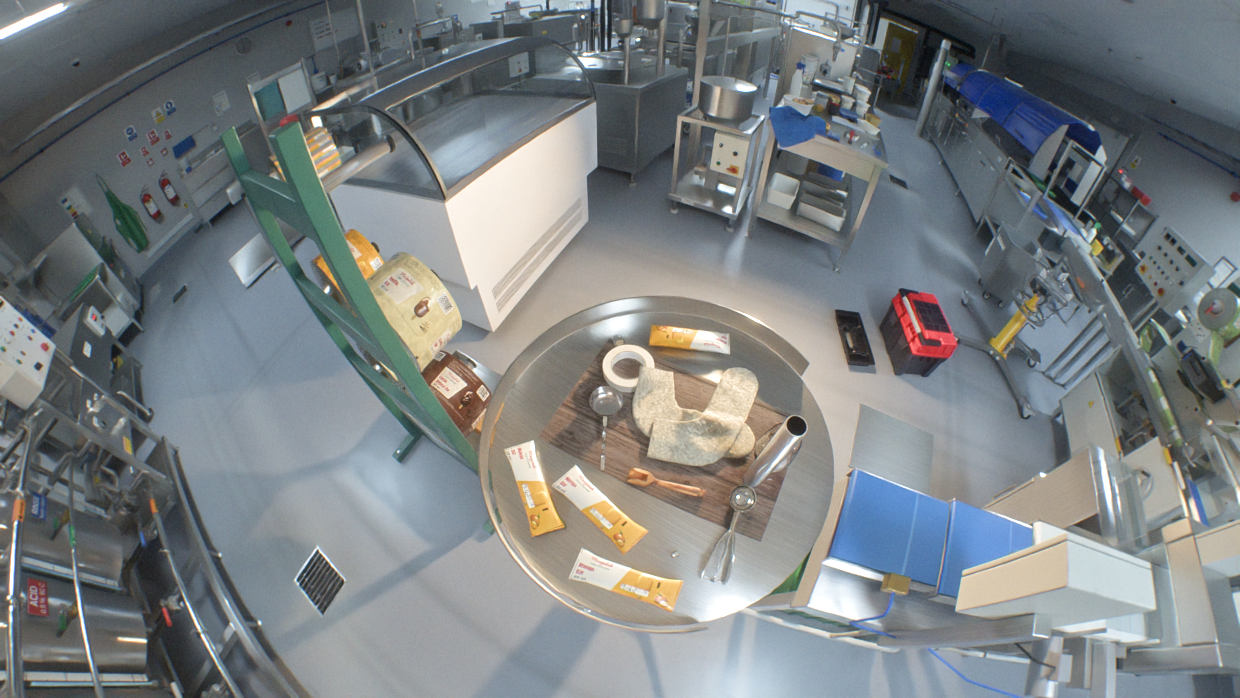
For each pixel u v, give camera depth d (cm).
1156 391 70.8
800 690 92.1
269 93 206.9
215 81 250.1
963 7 343.7
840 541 63.5
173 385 161.4
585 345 99.6
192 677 53.2
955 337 192.9
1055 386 174.1
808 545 66.6
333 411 167.3
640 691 97.7
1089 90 237.5
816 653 101.9
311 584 108.8
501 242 171.5
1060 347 199.8
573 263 239.7
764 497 74.2
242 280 224.6
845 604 63.7
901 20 634.5
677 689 97.8
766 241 259.4
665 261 242.0
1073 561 20.0
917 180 367.8
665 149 317.8
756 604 100.4
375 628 102.6
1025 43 324.5
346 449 154.6
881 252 260.9
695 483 76.8
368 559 122.3
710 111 214.3
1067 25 143.7
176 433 138.1
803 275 238.0
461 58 144.4
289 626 91.4
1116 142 201.5
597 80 247.4
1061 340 205.2
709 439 82.0
